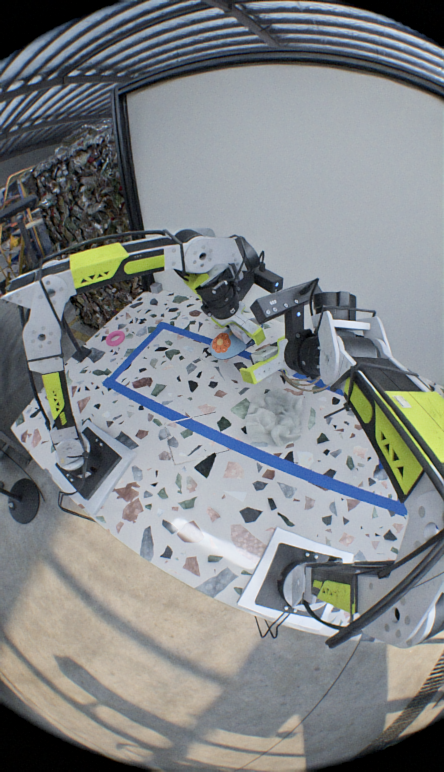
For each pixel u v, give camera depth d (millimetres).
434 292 506
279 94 297
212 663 656
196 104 373
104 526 457
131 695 427
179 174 586
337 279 650
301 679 554
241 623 818
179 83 313
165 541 448
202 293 387
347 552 406
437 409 138
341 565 264
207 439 601
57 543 1004
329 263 626
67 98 5490
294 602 279
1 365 1897
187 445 591
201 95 345
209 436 606
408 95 150
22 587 752
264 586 365
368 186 409
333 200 483
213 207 644
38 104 4217
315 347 329
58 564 923
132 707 350
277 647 715
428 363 665
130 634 731
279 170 480
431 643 485
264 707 426
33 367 277
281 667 626
